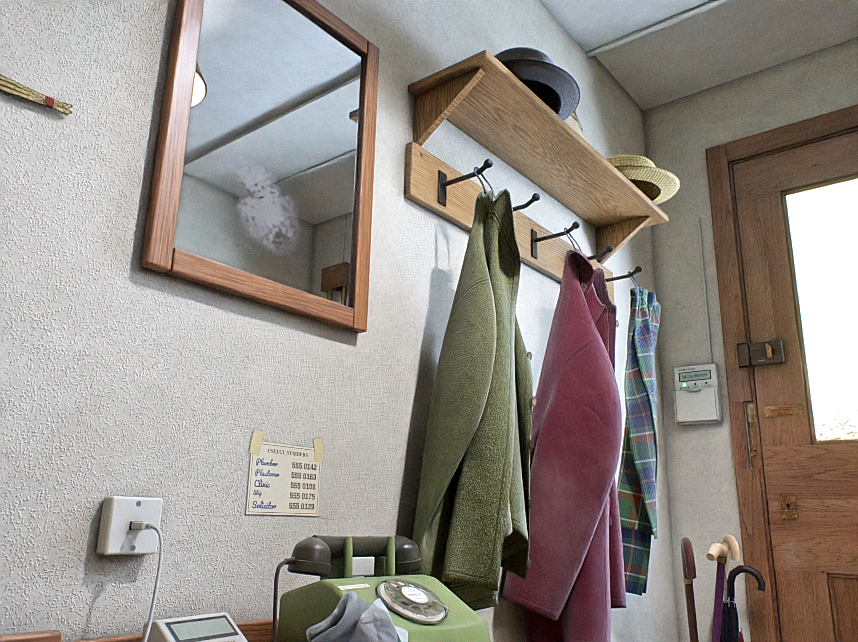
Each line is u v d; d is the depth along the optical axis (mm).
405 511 1291
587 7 2115
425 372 1399
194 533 953
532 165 1786
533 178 1853
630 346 1925
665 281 2478
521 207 1597
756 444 2177
